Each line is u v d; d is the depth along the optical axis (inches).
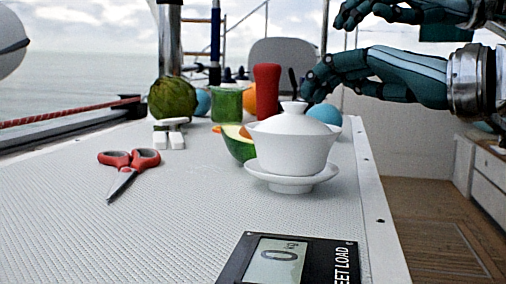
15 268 12.14
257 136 18.83
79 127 35.93
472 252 102.44
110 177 21.15
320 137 18.19
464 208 133.05
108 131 33.46
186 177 21.56
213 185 20.39
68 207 16.95
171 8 48.61
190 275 12.06
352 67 19.03
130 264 12.58
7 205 16.96
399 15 19.98
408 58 16.98
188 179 21.23
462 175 148.10
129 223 15.57
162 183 20.45
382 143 166.57
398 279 12.32
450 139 162.31
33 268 12.17
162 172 22.32
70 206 17.07
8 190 18.74
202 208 17.32
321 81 19.65
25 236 14.22
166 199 18.24
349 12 21.13
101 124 38.83
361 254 13.70
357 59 18.19
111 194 17.73
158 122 31.43
